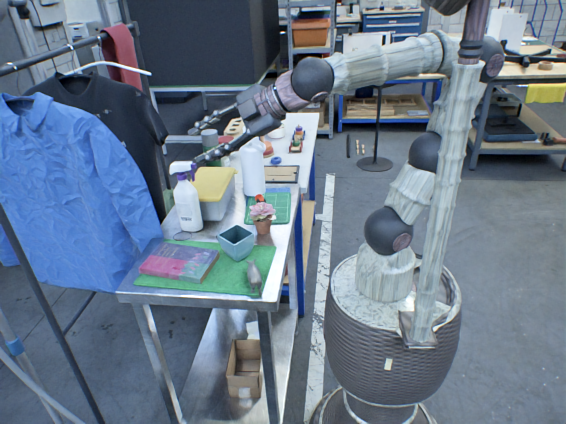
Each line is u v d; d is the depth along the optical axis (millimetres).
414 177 1007
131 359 2166
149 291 1260
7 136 1335
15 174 1412
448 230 842
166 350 2204
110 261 1519
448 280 1186
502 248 2783
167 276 1295
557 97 3252
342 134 4675
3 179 1425
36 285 1353
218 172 1702
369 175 3789
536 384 1919
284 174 1967
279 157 2113
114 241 1485
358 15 6378
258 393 1693
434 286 919
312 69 770
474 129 4009
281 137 2385
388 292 1108
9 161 1385
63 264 1610
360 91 5118
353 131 4735
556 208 3159
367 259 1132
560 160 3837
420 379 1136
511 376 1961
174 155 4426
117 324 2383
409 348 1016
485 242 2848
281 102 814
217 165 1921
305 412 1863
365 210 3283
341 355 1181
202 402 1711
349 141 4417
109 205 1416
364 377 1161
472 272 2596
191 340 2253
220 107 5776
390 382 1142
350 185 3647
